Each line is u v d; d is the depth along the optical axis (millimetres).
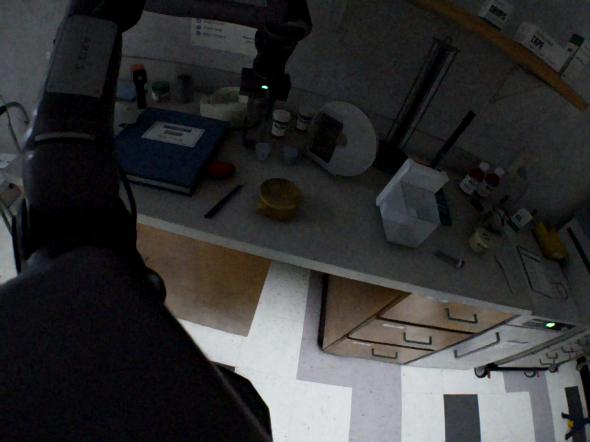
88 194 172
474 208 832
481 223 700
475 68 665
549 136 750
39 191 146
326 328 1235
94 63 180
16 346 75
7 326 77
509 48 432
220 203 561
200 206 552
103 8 177
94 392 77
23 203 148
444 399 1228
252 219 563
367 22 641
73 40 165
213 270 683
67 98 168
